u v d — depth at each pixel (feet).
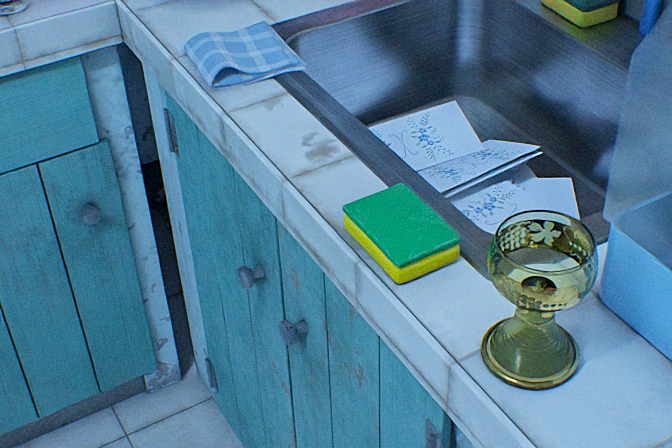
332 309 3.378
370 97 4.470
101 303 5.352
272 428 4.687
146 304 5.611
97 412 5.928
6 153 4.565
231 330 4.734
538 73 4.255
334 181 3.292
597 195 4.095
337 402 3.680
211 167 4.080
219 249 4.416
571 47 4.023
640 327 2.667
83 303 5.287
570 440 2.424
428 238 2.892
